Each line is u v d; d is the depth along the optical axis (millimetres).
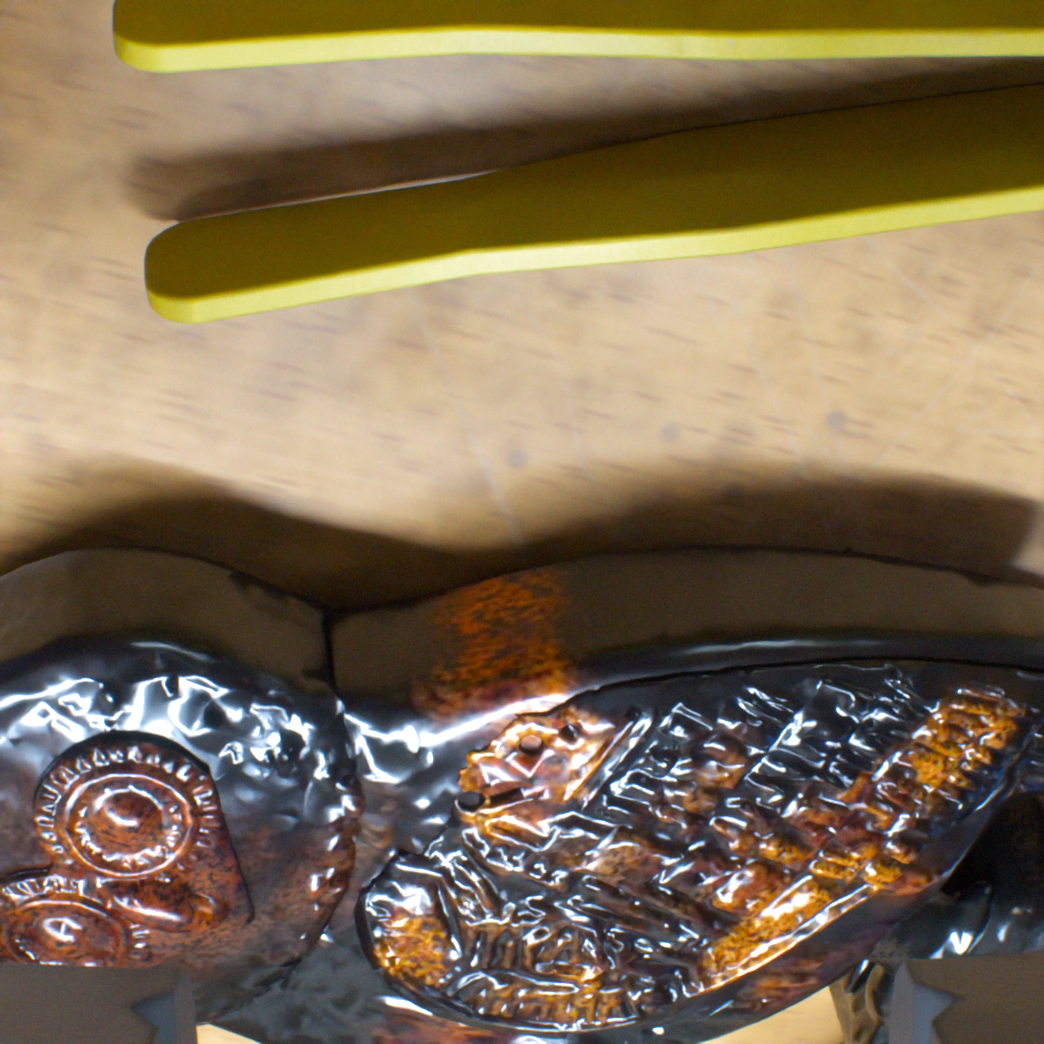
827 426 150
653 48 119
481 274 128
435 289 139
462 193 131
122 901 143
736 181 130
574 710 142
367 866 149
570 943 154
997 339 148
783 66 133
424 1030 160
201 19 118
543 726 143
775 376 147
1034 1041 93
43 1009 98
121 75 127
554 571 148
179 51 116
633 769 145
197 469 145
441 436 146
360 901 150
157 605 139
